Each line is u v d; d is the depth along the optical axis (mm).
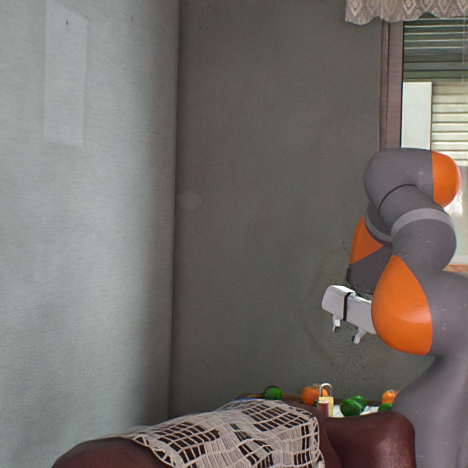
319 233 3076
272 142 3110
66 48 2307
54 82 2245
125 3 2688
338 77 3060
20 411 2119
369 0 2984
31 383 2169
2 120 2001
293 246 3096
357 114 3046
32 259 2157
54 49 2241
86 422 2492
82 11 2395
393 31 3115
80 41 2388
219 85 3150
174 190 3182
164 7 3028
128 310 2779
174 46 3140
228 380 3148
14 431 2093
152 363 3006
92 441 993
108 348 2631
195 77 3169
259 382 3124
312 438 1209
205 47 3161
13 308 2073
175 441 1006
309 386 2874
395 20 2960
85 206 2447
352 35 3049
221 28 3148
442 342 1895
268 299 3116
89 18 2440
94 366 2535
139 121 2828
